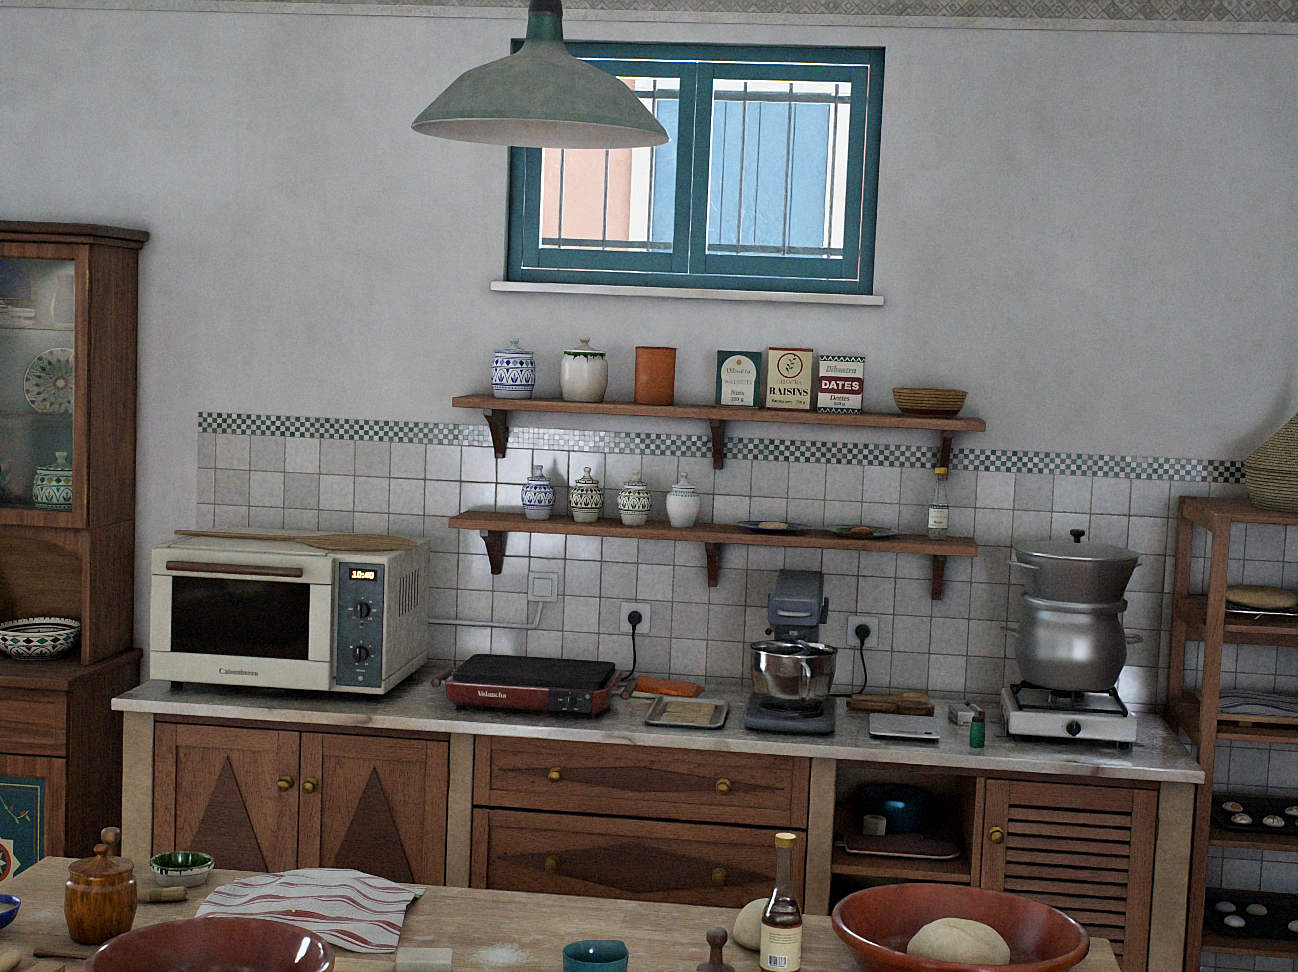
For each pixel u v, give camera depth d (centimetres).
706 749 420.9
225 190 489.1
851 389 460.1
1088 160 461.6
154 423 497.3
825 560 478.4
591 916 302.8
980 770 418.3
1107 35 458.3
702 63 476.3
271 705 436.3
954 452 471.9
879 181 468.2
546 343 482.4
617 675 453.3
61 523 470.2
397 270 485.4
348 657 442.7
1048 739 433.9
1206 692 420.8
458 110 245.0
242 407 493.9
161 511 499.3
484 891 313.7
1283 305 459.1
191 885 309.4
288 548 448.1
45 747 460.7
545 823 431.8
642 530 461.5
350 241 486.2
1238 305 460.4
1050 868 419.5
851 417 452.6
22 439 501.4
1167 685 469.2
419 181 482.5
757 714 433.6
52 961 272.6
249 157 487.4
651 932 296.0
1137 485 467.1
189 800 442.8
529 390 470.2
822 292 477.5
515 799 432.2
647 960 282.9
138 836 444.2
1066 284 465.0
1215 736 421.5
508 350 468.7
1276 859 471.4
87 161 492.9
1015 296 466.7
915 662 478.0
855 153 473.7
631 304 478.7
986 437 470.8
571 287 477.7
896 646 478.2
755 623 482.1
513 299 482.4
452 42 478.2
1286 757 468.8
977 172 465.1
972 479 471.9
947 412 454.4
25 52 492.2
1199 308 461.6
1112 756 418.8
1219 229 459.3
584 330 480.8
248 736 438.7
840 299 469.6
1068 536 470.3
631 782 428.6
